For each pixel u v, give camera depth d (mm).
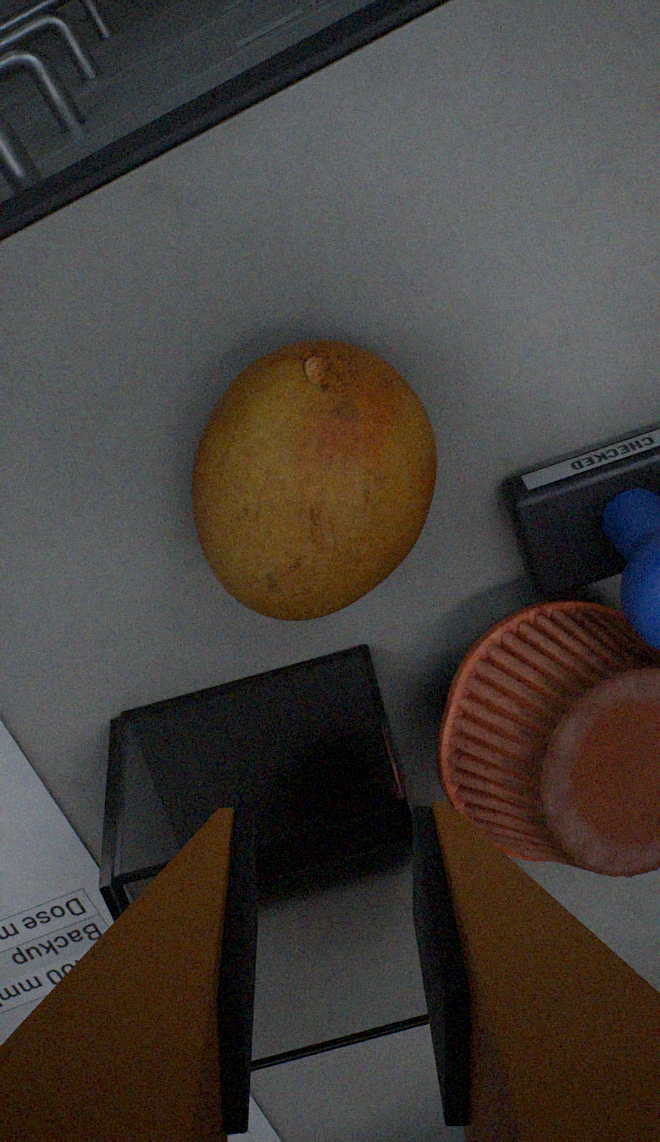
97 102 557
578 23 317
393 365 353
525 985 99
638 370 361
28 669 385
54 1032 95
